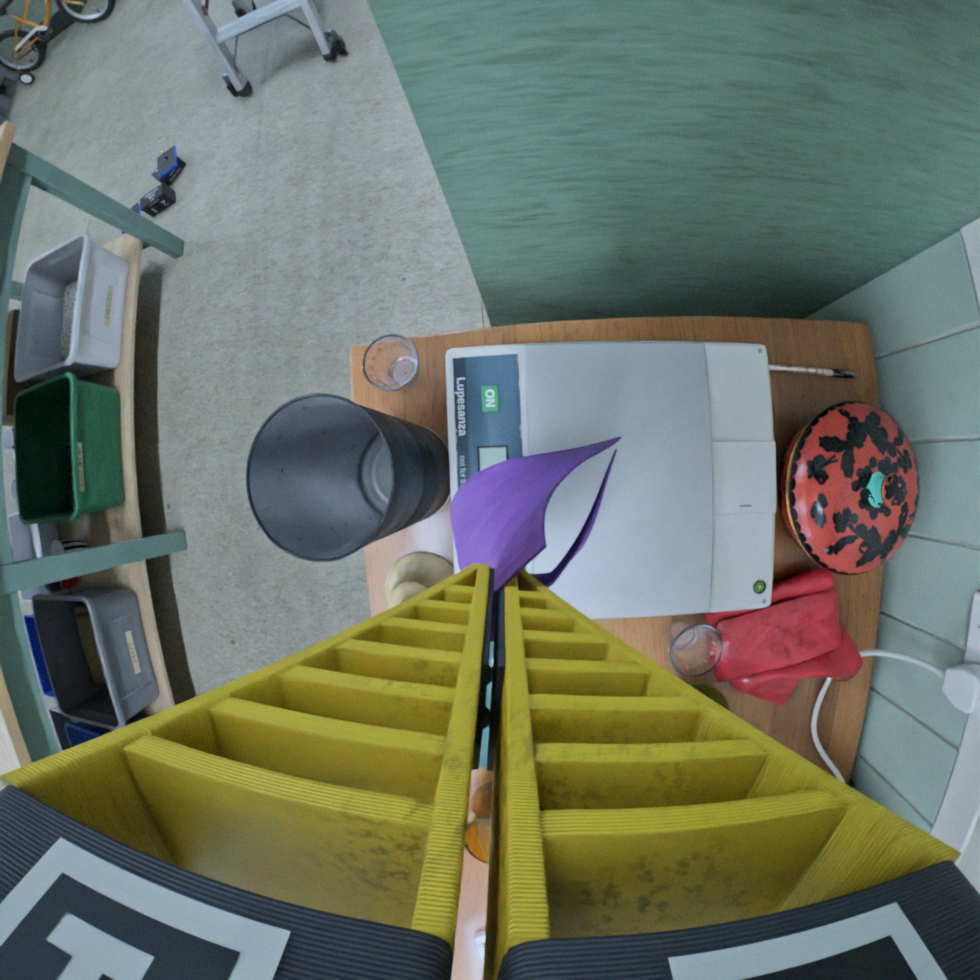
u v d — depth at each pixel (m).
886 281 0.362
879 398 0.414
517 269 0.421
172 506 1.505
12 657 0.755
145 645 1.326
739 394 0.364
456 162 0.244
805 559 0.424
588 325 0.436
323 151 1.348
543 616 0.075
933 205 0.221
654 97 0.181
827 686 0.422
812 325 0.405
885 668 0.409
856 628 0.420
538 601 0.084
